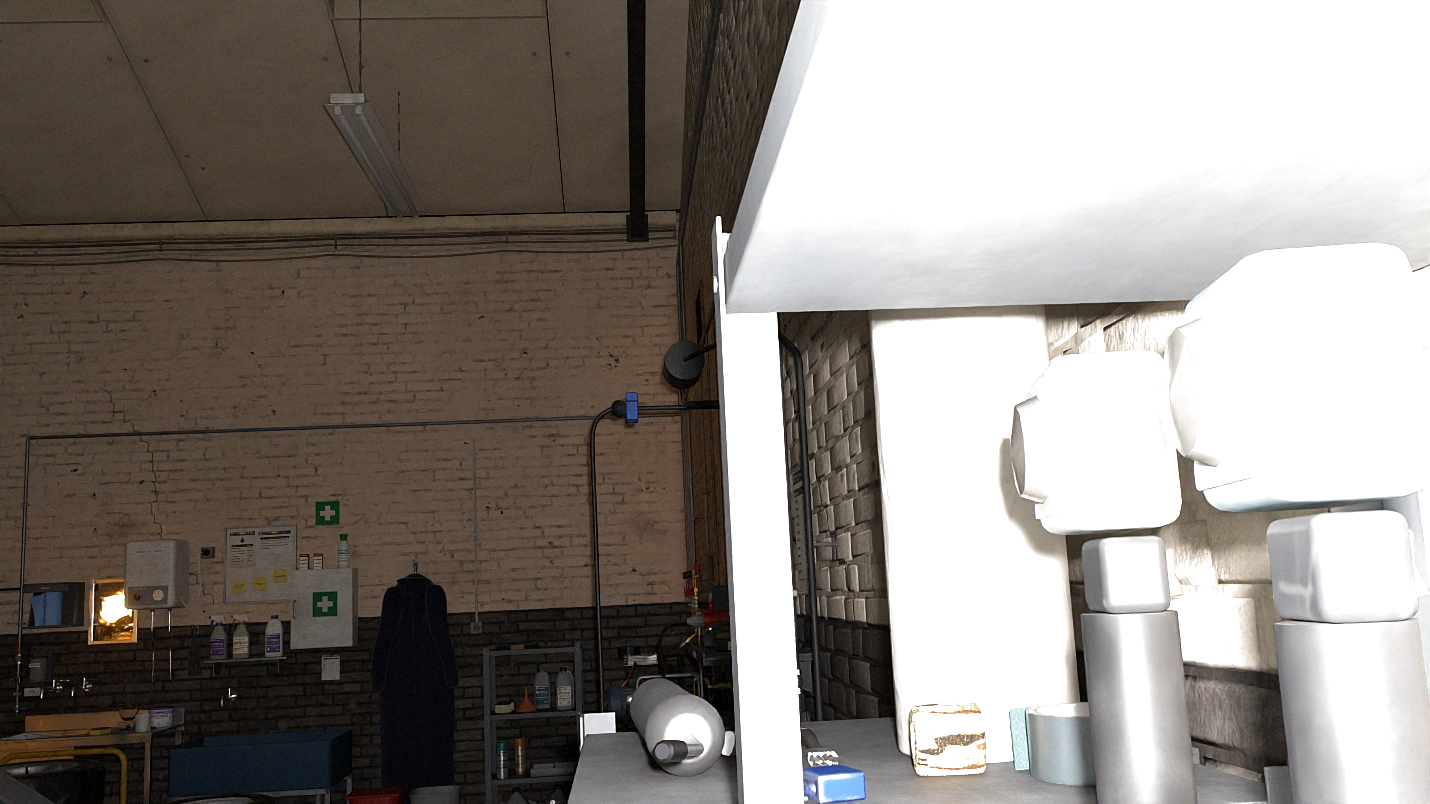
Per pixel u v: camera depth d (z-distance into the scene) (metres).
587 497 7.536
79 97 6.641
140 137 6.940
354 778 7.177
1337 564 0.349
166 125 6.873
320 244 7.668
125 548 7.040
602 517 7.521
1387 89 0.399
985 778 0.852
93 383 7.432
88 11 6.178
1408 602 0.346
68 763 5.297
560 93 6.866
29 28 6.213
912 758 0.963
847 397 2.386
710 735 0.914
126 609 6.999
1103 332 1.128
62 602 7.116
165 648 7.224
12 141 6.895
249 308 7.573
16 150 6.960
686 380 3.655
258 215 7.602
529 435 7.569
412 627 7.247
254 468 7.422
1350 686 0.347
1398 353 0.343
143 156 7.075
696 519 7.337
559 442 7.575
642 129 6.901
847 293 0.647
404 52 6.522
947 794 0.796
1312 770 0.354
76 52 6.369
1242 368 0.354
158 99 6.697
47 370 7.425
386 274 7.667
